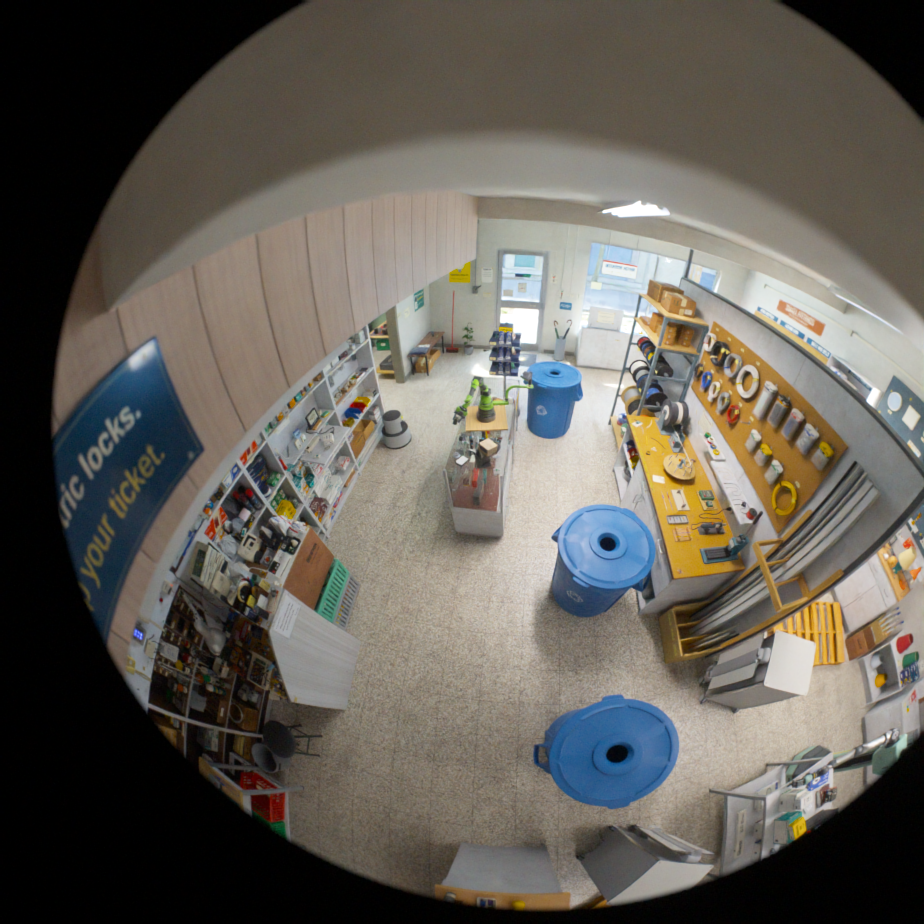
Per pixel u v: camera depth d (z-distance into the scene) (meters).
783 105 0.051
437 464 3.532
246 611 0.822
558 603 2.302
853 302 1.612
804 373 1.403
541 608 2.290
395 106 0.070
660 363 3.012
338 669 1.354
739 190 0.096
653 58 0.053
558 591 2.197
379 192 0.212
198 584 0.818
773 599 1.126
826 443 1.173
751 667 1.185
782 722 1.123
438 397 4.670
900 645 0.826
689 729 1.336
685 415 2.844
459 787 0.937
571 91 0.071
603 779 0.713
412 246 1.273
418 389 4.814
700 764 1.032
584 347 5.605
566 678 1.794
